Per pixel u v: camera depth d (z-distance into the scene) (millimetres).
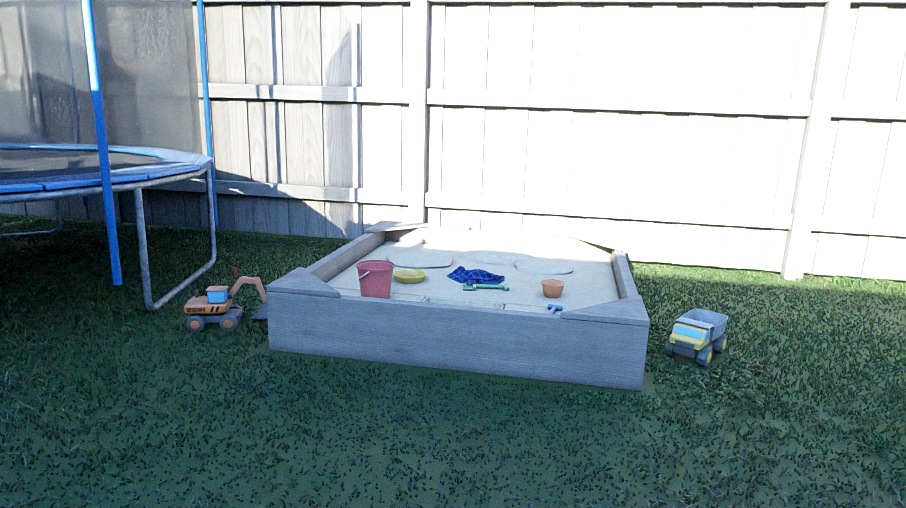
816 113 3306
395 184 3936
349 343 2240
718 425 1849
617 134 3614
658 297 3125
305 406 1861
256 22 3876
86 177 2297
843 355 2412
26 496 1430
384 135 3874
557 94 3571
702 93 3461
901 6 3190
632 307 2135
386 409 1879
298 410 1851
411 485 1520
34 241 3849
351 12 3733
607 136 3615
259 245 3945
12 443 1644
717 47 3391
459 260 3153
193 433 1705
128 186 2446
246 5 3862
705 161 3543
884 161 3366
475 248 3431
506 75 3657
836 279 3541
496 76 3670
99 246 3754
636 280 3408
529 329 2093
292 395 1946
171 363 2172
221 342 2319
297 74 3904
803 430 1846
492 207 3803
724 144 3514
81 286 3008
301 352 2289
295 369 2125
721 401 2017
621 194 3691
